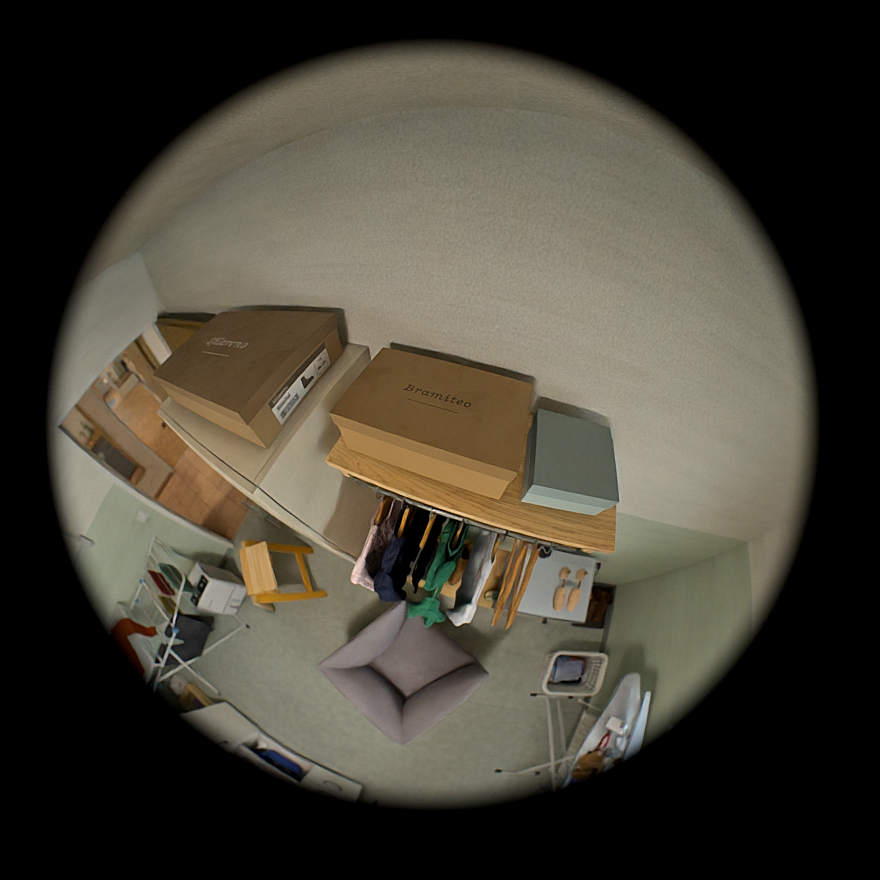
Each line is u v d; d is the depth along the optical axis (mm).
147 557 898
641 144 129
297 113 139
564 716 999
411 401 463
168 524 1167
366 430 443
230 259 526
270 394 411
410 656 1143
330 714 1052
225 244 483
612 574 1434
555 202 263
